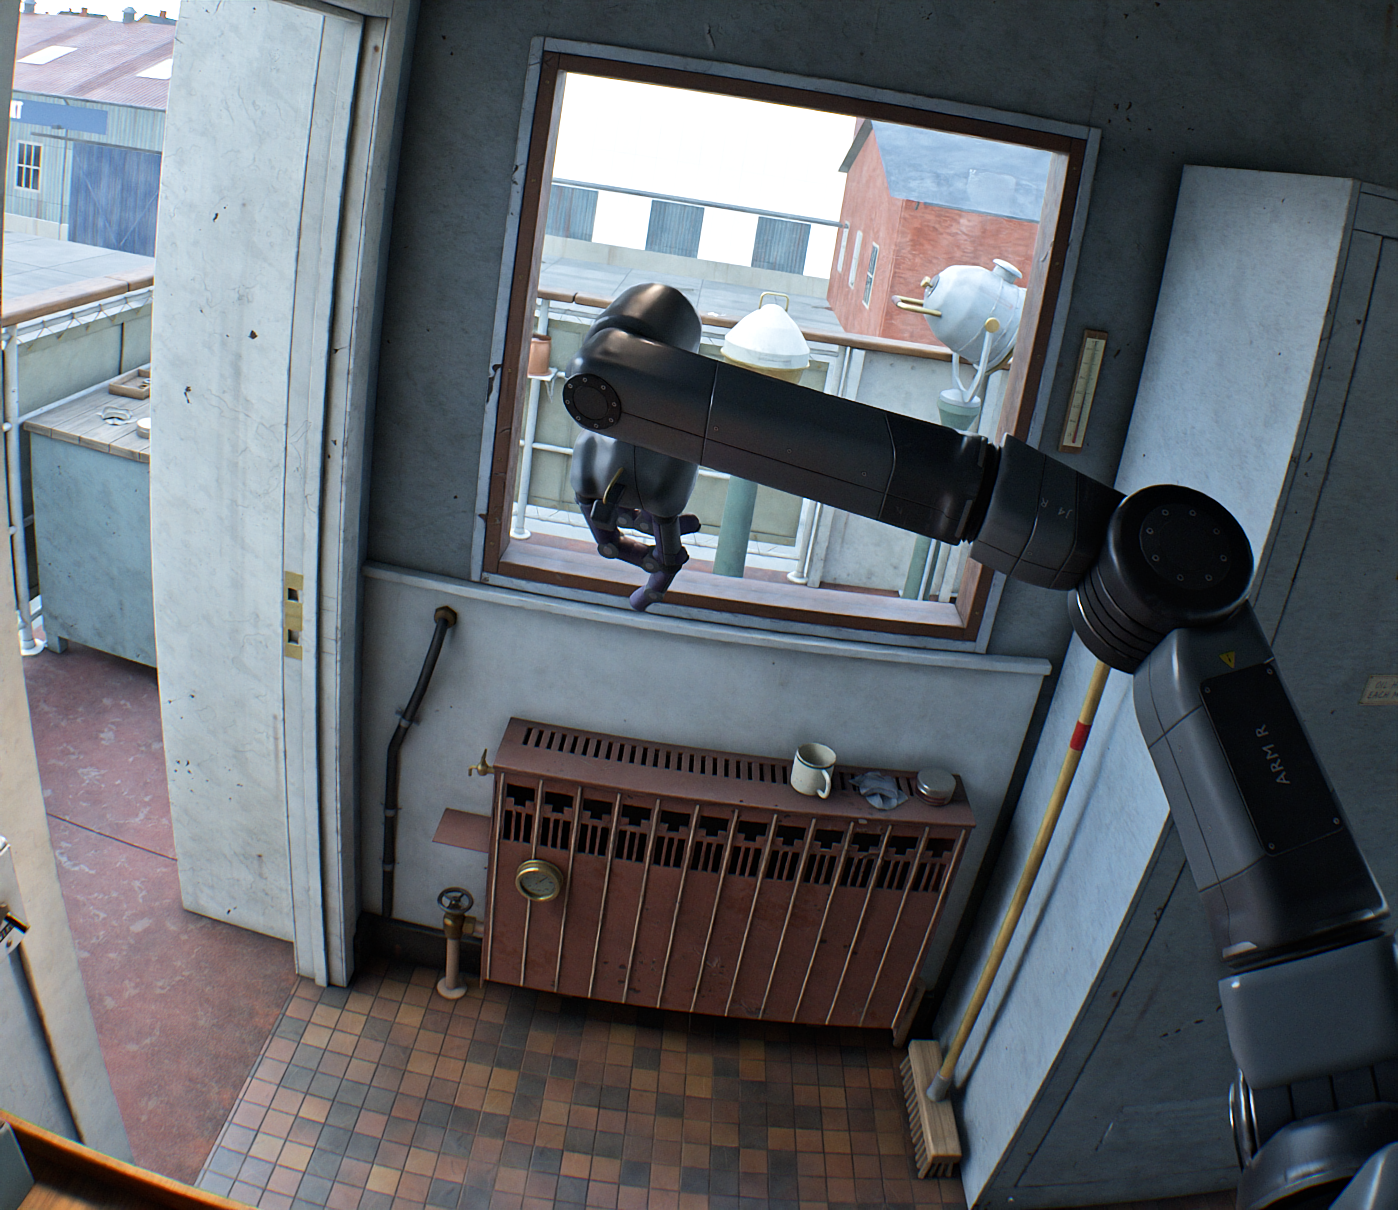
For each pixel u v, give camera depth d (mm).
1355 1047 331
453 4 1485
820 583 4012
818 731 1636
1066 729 1511
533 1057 1534
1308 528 1064
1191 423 1318
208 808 1637
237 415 1520
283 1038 1436
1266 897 406
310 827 1529
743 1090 1523
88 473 2346
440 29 1491
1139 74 1481
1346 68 1471
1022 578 622
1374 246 1016
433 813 1679
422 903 1713
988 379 3900
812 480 652
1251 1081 350
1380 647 1087
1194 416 1313
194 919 1665
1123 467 1522
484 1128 1345
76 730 2140
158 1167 1080
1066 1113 1212
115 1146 722
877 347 3818
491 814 1516
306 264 1402
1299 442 1049
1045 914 1387
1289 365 1089
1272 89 1479
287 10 1430
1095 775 1361
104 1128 708
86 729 2158
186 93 1450
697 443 672
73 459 2342
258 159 1462
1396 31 1460
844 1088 1547
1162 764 515
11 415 2294
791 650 1614
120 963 1483
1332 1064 333
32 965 633
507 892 1542
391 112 1425
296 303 1411
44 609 2411
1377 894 395
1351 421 1045
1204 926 1152
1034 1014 1306
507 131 1511
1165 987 1169
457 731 1650
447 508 1597
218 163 1464
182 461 1534
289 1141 1215
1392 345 1032
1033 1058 1255
